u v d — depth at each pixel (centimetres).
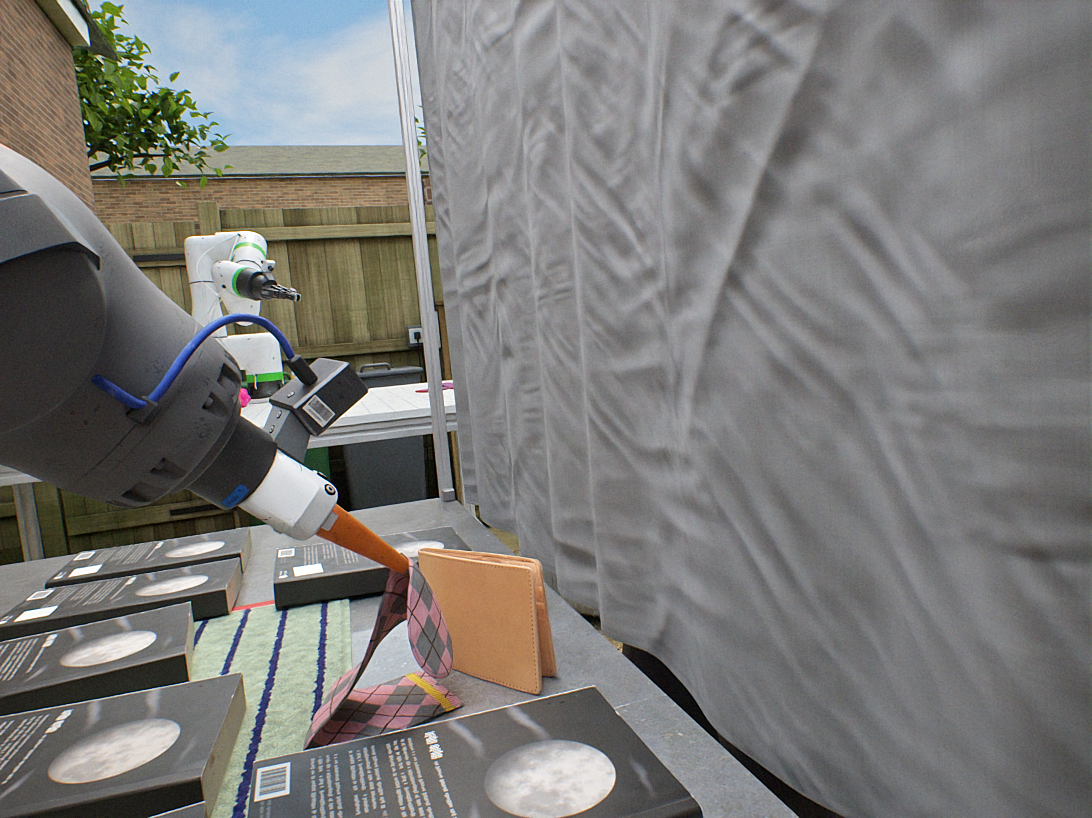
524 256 71.5
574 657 55.1
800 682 36.3
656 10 40.8
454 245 96.2
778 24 32.5
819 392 33.3
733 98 35.3
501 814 33.1
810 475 34.2
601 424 55.5
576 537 65.1
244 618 68.4
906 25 26.1
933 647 28.2
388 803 34.5
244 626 66.4
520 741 39.2
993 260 23.0
